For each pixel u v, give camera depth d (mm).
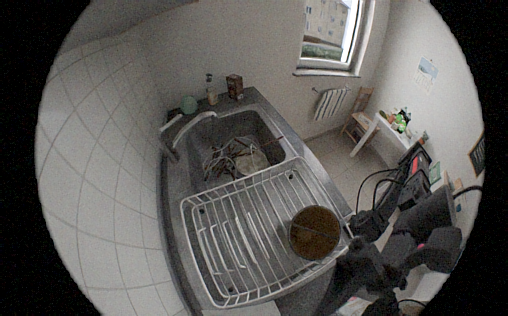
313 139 1766
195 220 340
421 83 533
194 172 493
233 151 710
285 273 242
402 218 95
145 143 378
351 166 1490
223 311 163
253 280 231
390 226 919
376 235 179
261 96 746
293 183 423
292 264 257
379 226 183
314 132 1674
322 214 283
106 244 77
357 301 96
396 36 523
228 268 260
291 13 491
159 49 399
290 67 824
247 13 442
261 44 625
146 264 152
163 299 110
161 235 273
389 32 578
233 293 211
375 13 433
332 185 410
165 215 332
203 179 581
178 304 135
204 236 299
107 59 125
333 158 1570
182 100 575
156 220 296
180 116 344
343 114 1661
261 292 214
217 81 710
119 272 64
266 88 897
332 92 1071
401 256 50
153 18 248
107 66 136
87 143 100
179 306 131
